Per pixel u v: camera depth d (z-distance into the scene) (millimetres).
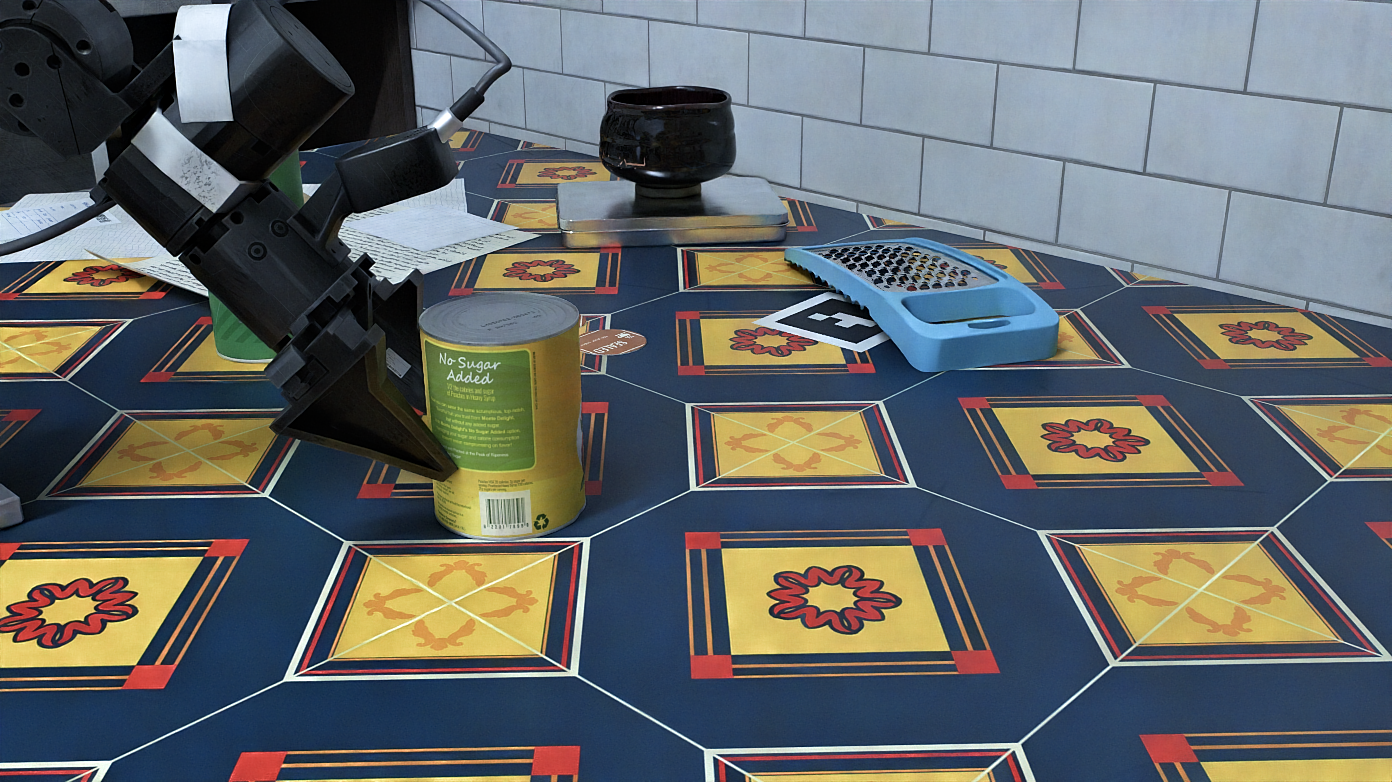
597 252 1114
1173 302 993
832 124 1404
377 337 604
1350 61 1037
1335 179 1068
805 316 964
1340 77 1045
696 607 601
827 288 1025
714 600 606
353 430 630
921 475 725
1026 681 548
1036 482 716
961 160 1306
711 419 795
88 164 1612
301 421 618
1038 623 588
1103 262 1230
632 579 623
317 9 1990
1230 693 540
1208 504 693
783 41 1420
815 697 538
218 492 707
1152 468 732
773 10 1418
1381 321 1073
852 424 788
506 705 533
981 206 1305
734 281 1041
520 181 1344
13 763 500
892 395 828
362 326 652
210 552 648
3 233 1166
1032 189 1261
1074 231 1242
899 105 1339
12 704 534
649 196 1179
